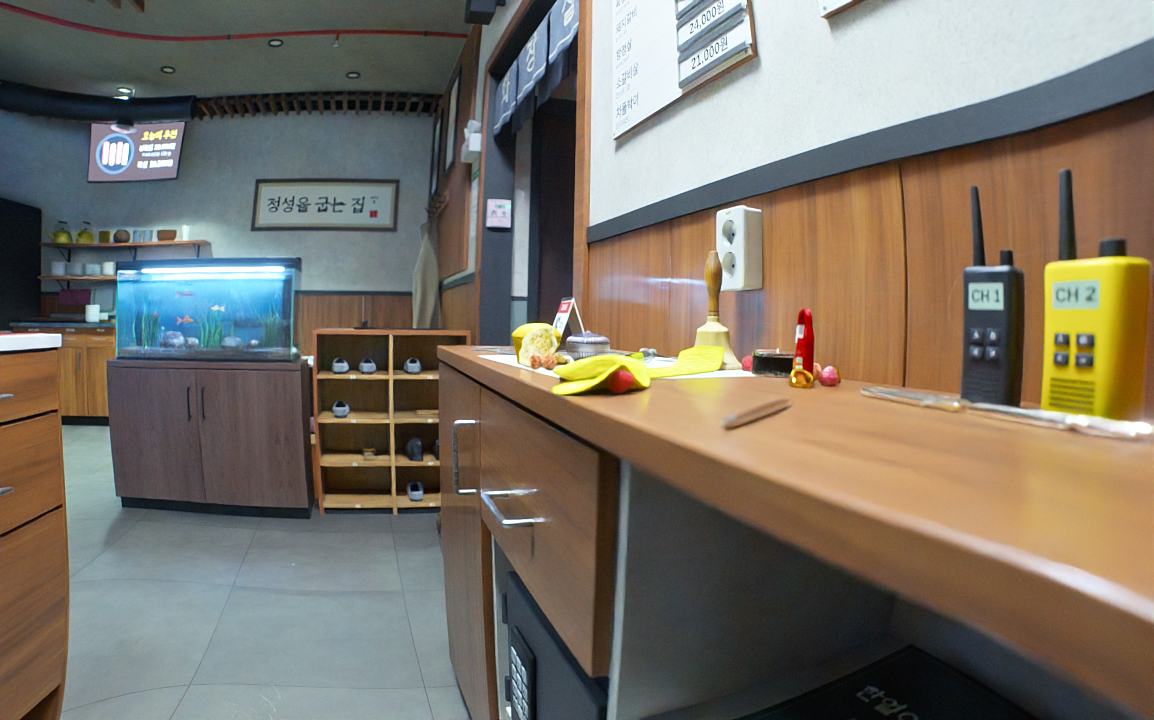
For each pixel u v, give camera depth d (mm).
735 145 914
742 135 893
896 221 604
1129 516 154
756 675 497
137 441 2302
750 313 888
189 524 2291
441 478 1362
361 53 3952
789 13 746
